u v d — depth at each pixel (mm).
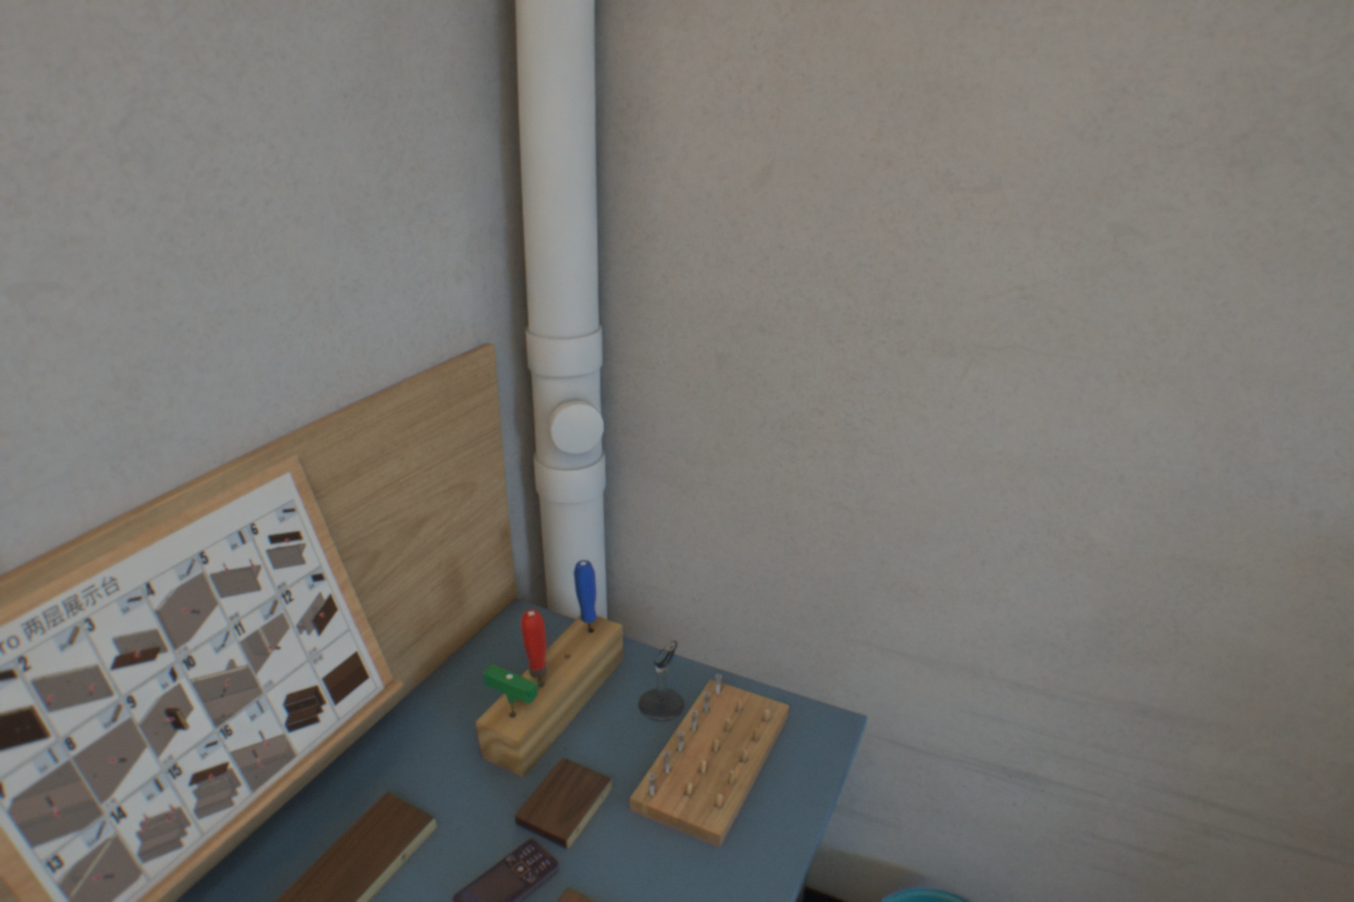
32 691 594
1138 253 876
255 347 805
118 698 659
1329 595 900
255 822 889
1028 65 854
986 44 867
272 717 800
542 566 1458
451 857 879
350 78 836
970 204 949
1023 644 1141
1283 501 891
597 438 1217
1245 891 1107
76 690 627
